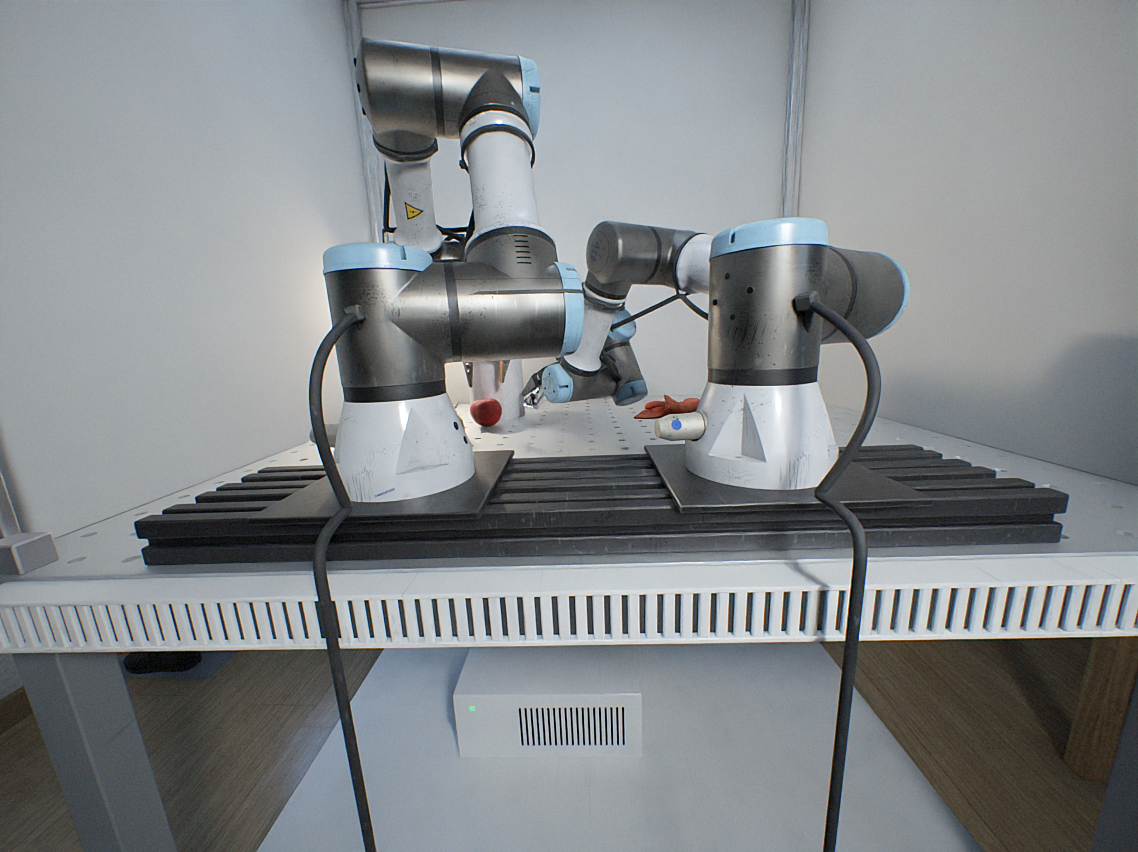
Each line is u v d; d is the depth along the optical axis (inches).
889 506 12.02
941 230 25.11
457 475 14.91
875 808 25.72
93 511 17.77
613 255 20.36
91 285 18.01
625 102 40.85
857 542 10.12
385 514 12.66
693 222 42.85
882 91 29.42
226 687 49.34
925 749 38.37
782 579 11.76
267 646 12.41
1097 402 17.81
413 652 40.68
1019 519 12.83
